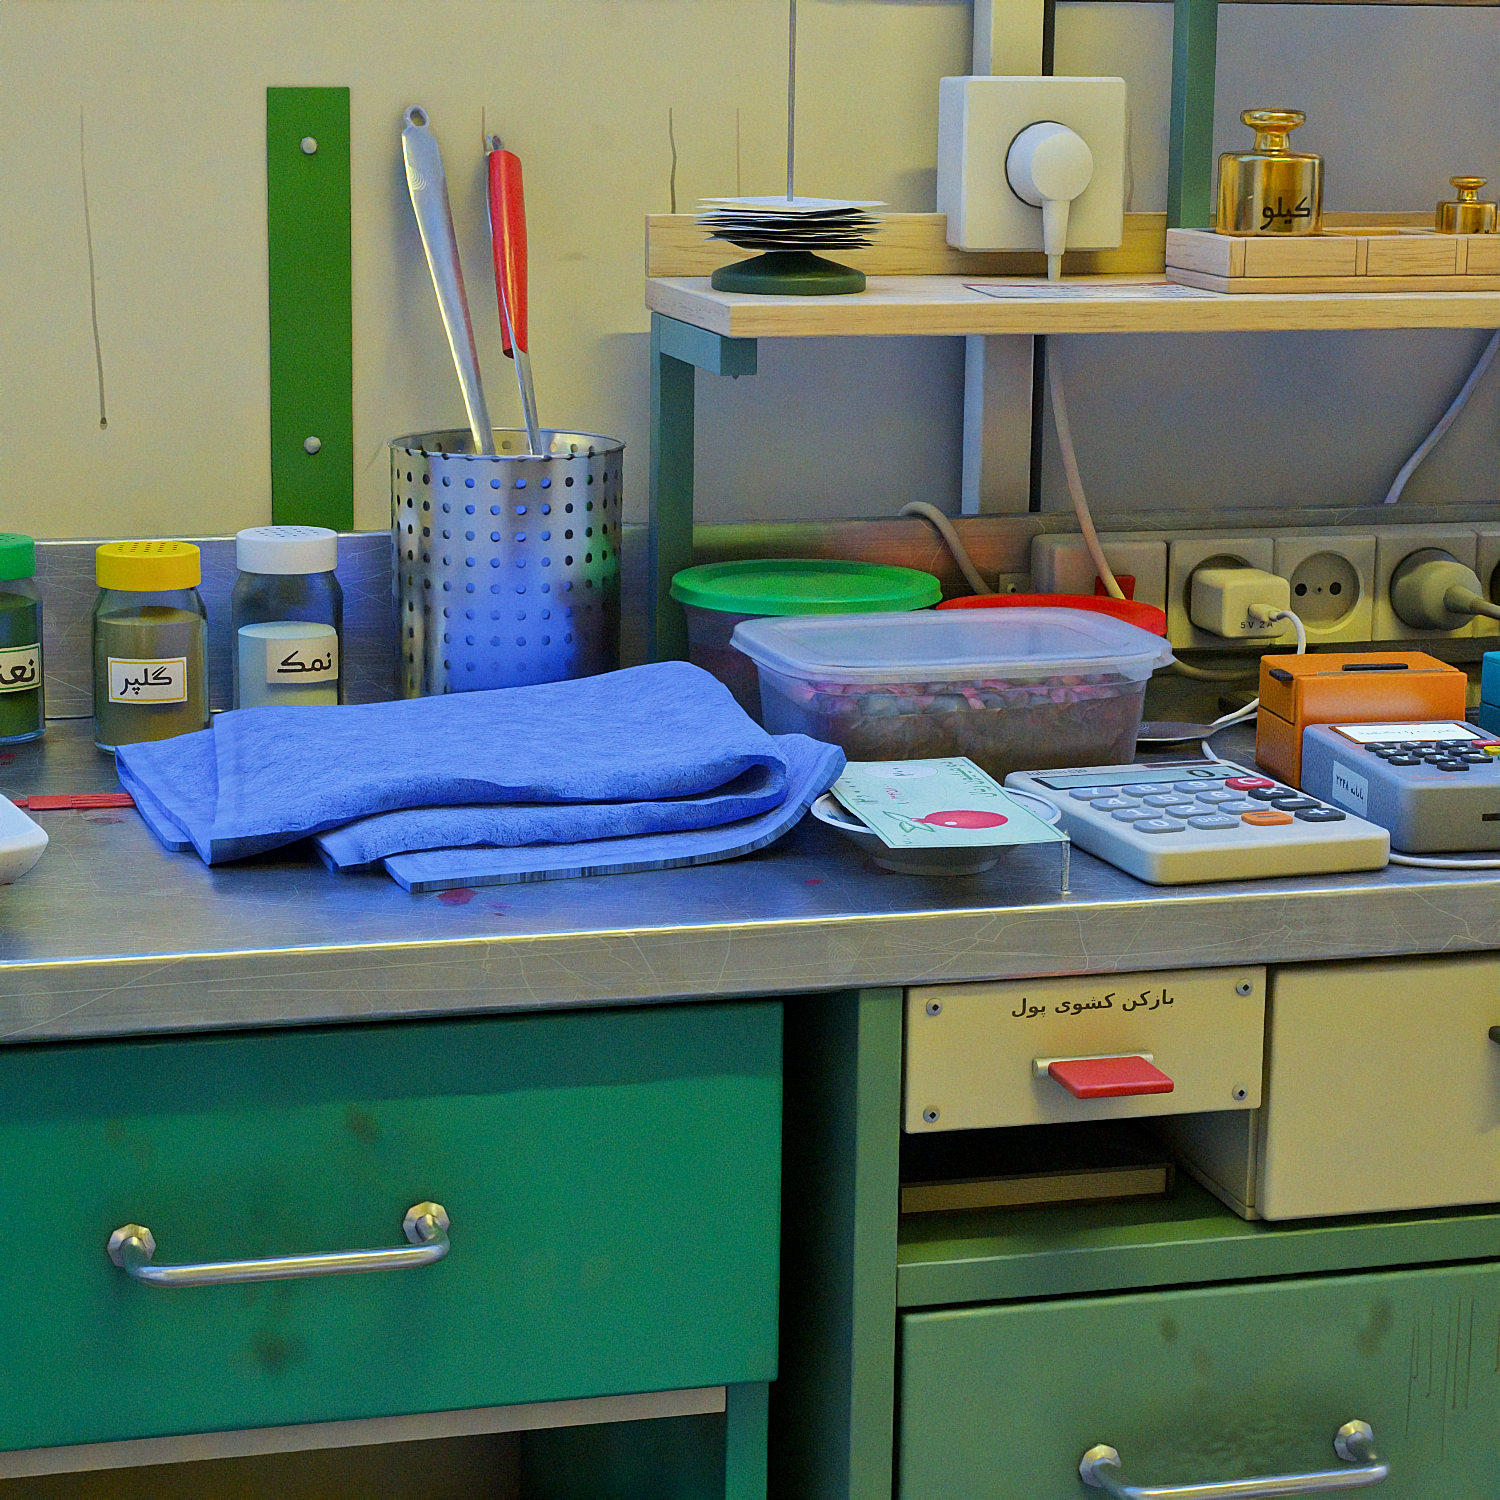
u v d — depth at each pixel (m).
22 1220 1.330
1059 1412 1.444
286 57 1.748
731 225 1.667
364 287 1.780
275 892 1.396
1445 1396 1.490
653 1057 1.383
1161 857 1.420
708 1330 1.412
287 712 1.571
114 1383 1.352
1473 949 1.449
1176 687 1.836
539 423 1.816
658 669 1.619
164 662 1.624
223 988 1.314
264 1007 1.320
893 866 1.439
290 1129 1.350
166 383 1.763
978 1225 1.461
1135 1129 1.580
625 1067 1.381
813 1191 1.457
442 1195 1.371
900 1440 1.430
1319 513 1.872
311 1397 1.373
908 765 1.528
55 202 1.732
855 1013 1.391
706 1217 1.402
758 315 1.623
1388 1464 1.450
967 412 1.856
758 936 1.365
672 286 1.715
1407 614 1.842
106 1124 1.331
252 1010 1.319
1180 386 1.904
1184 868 1.423
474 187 1.784
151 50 1.730
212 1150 1.344
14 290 1.735
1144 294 1.689
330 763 1.481
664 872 1.436
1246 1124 1.462
